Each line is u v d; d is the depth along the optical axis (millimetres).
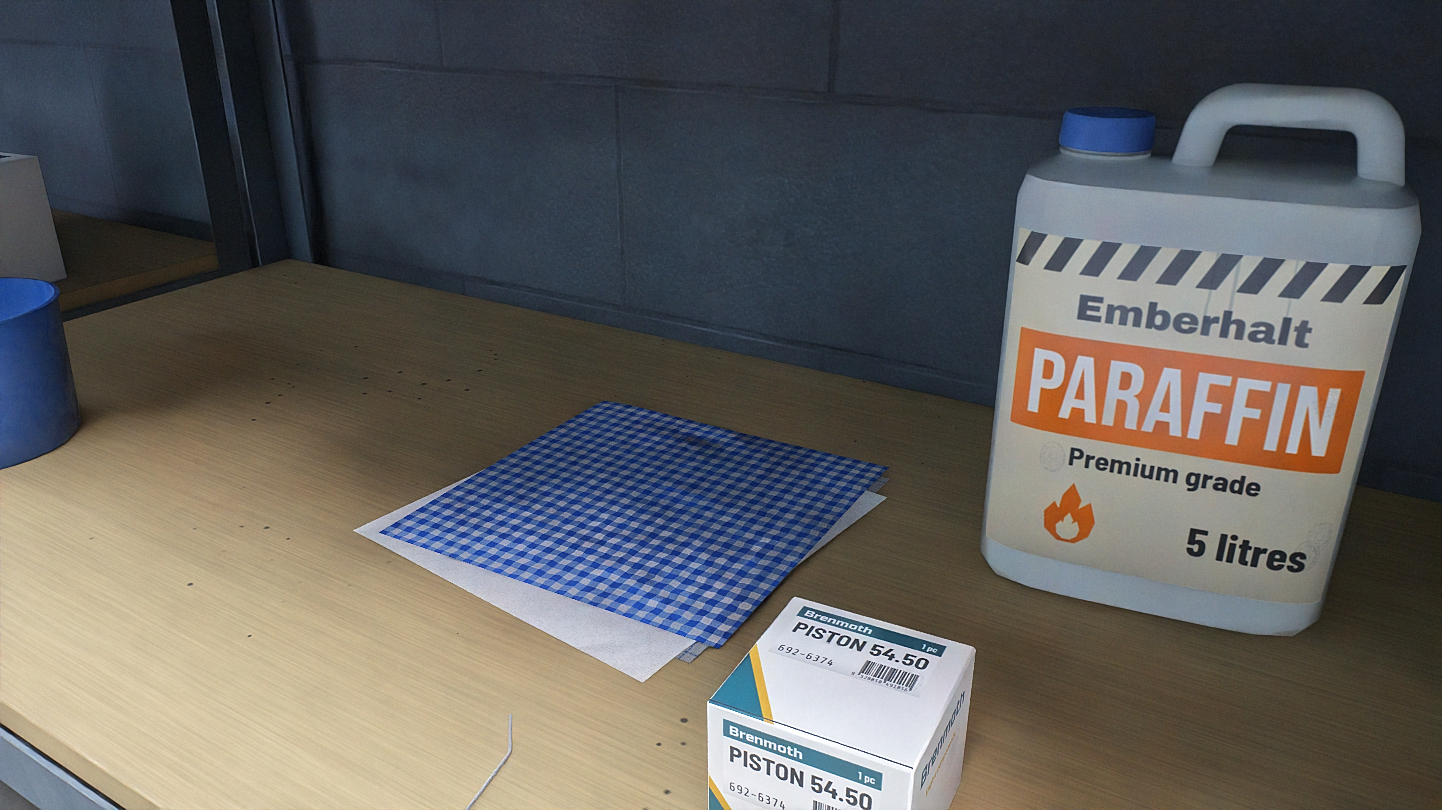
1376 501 724
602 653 572
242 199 1371
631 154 1024
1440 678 549
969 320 899
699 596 618
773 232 970
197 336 1042
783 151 937
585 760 499
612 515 706
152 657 571
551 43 1029
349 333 1048
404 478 763
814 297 971
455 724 522
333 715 528
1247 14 716
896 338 941
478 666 564
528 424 847
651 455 788
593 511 711
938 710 416
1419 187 698
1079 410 568
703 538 678
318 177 1277
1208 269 516
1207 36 733
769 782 421
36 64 1522
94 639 586
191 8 1223
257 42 1207
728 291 1019
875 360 960
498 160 1116
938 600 619
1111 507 580
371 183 1231
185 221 1456
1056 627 593
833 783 406
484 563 652
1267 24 712
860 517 704
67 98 1508
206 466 782
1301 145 726
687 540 676
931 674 437
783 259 975
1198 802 471
